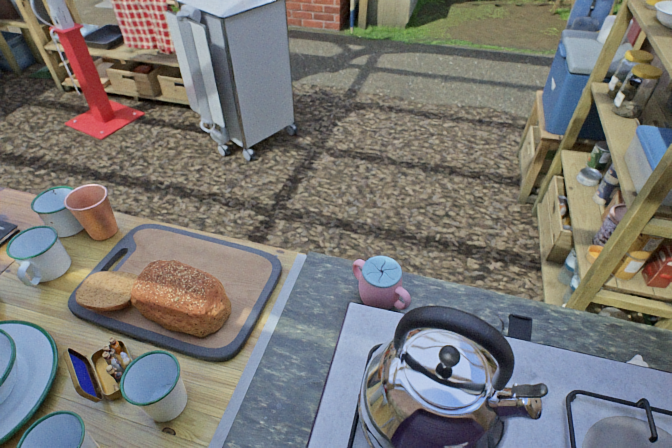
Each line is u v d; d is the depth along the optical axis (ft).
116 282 2.710
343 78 11.518
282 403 2.312
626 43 6.637
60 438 2.083
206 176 8.481
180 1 7.368
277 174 8.531
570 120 6.674
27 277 2.954
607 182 5.491
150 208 7.828
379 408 1.650
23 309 2.766
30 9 9.743
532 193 7.808
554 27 14.070
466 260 6.890
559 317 2.691
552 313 2.712
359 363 2.196
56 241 2.862
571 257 5.825
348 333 2.321
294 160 8.865
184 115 10.180
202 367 2.474
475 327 1.366
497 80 11.389
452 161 8.812
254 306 2.707
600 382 2.117
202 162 8.832
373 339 2.294
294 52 12.749
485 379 1.585
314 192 8.128
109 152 9.105
